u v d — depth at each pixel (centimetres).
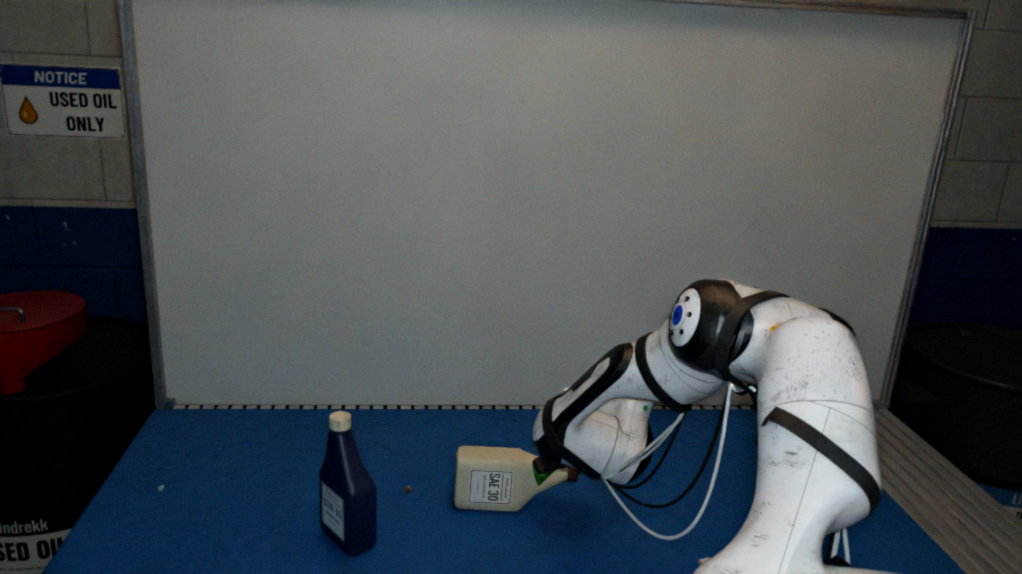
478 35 163.1
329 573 129.6
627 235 179.8
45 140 224.7
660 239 180.9
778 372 78.6
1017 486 230.4
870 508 72.7
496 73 165.8
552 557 136.5
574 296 183.2
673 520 148.7
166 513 142.6
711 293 87.1
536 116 169.4
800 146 177.3
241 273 173.8
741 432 183.2
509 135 170.1
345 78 163.1
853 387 75.7
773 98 173.3
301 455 163.7
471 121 168.4
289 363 181.4
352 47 161.4
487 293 180.9
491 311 182.4
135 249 237.3
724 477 164.1
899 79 174.7
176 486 150.8
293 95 163.2
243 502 147.0
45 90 220.4
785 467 73.6
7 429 187.6
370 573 130.1
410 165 170.0
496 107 168.0
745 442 178.7
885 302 191.7
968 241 269.8
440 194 172.6
